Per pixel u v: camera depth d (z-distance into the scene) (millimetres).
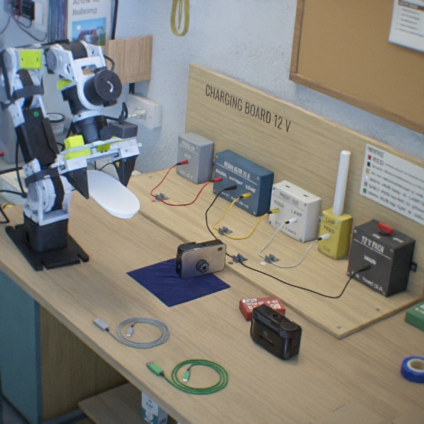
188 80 2425
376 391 1661
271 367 1712
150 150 2702
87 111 1812
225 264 2043
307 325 1854
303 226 2139
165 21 2512
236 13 2281
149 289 1938
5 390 2759
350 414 1589
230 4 2291
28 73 1990
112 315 1838
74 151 1785
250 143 2289
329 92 2075
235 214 2272
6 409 2862
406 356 1771
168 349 1744
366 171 2006
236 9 2278
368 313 1888
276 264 2054
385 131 1992
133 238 2146
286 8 2142
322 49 2068
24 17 3058
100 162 2733
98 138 1803
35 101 2012
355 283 1999
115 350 1728
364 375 1706
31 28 3097
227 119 2337
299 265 2057
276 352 1738
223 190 2276
